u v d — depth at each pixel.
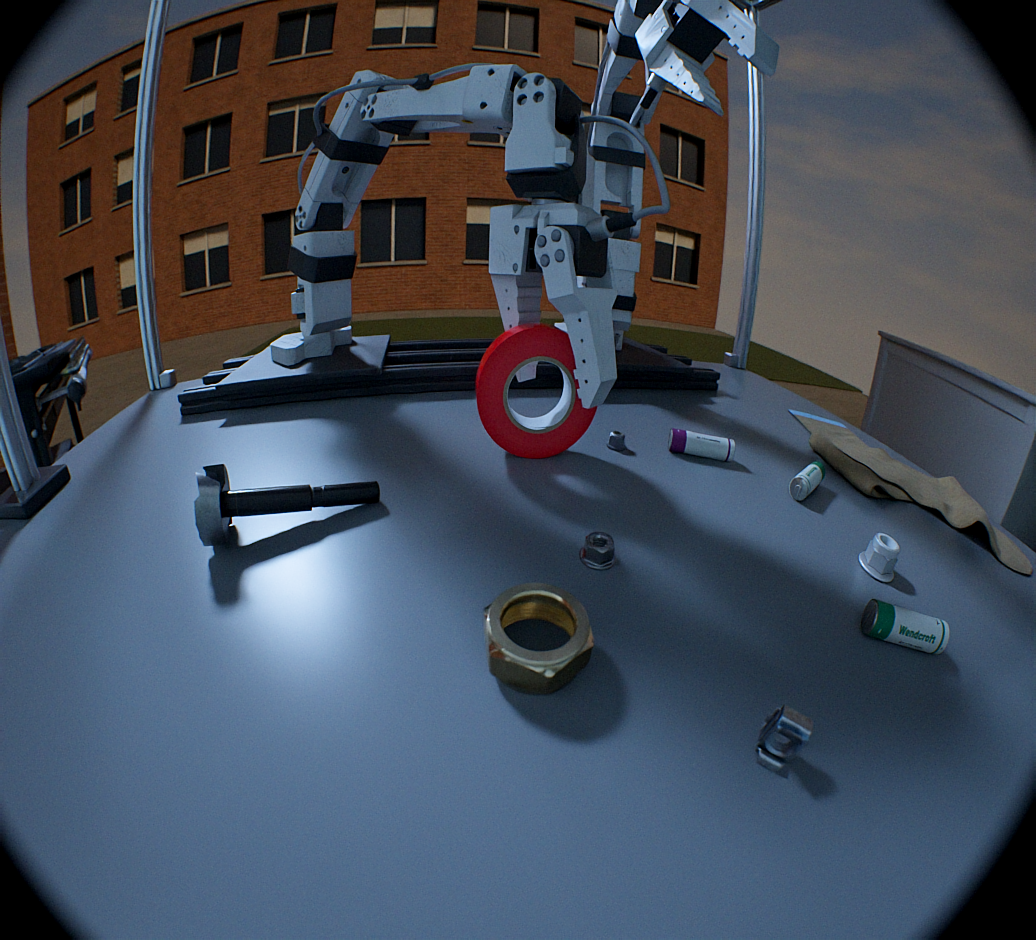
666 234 8.928
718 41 0.128
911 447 0.999
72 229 5.046
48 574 0.105
